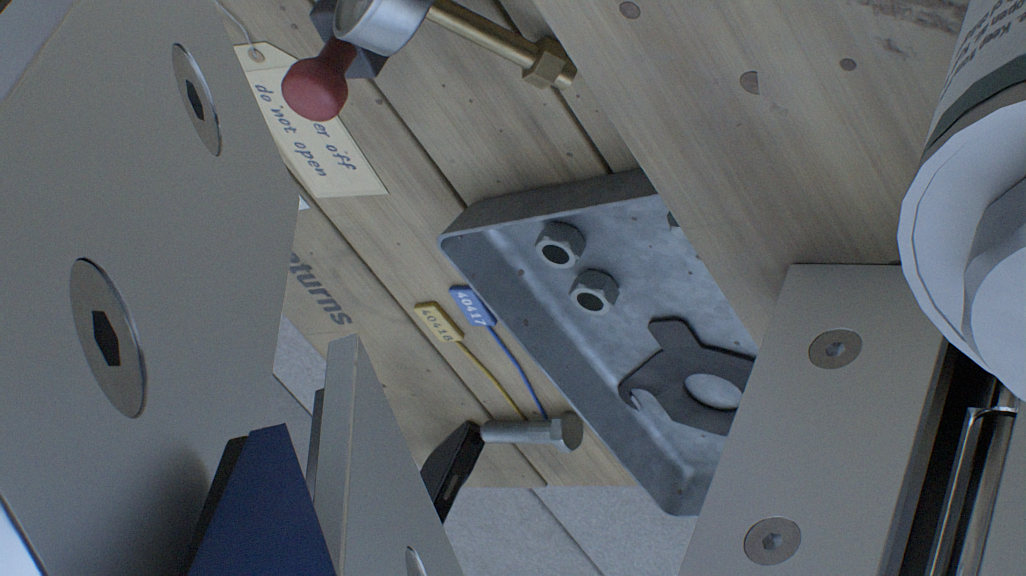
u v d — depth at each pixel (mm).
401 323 1026
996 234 221
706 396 953
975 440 335
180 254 131
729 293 382
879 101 317
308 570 94
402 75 837
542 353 938
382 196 927
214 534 103
